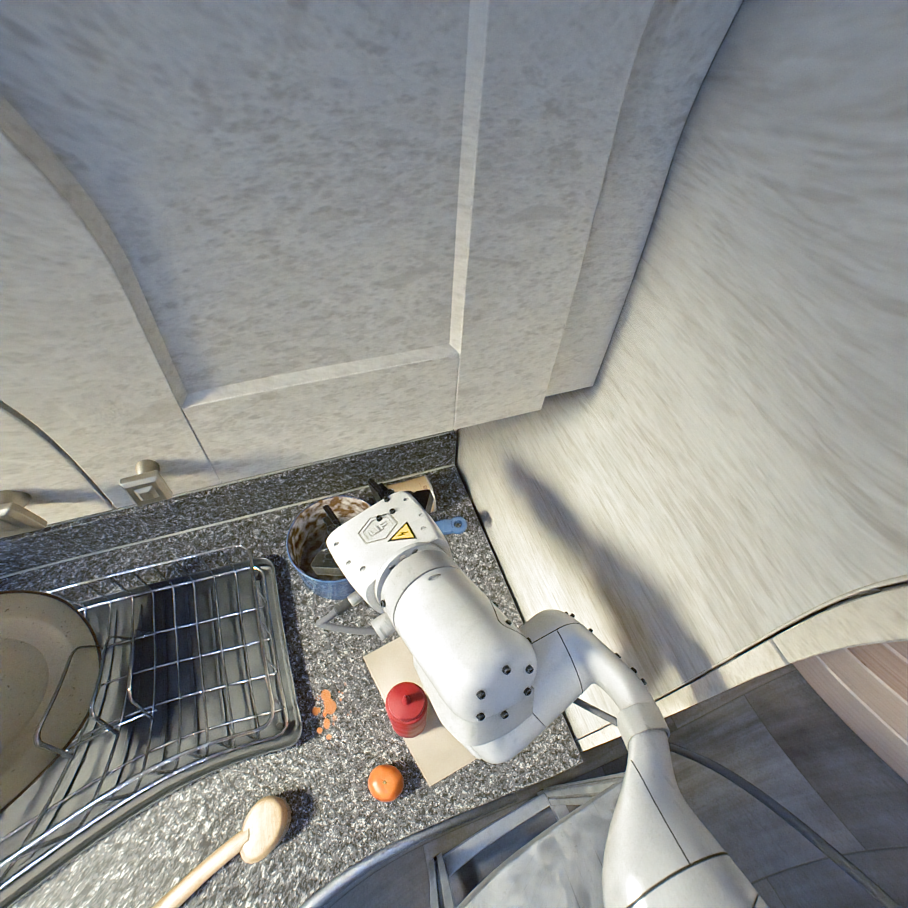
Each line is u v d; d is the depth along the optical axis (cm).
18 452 28.8
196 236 23.7
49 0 18.1
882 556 24.0
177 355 28.6
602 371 45.6
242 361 30.7
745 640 34.4
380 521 48.4
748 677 34.9
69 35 18.4
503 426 74.0
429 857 129.6
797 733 155.7
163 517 87.1
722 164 27.2
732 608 35.3
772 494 29.8
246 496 90.9
